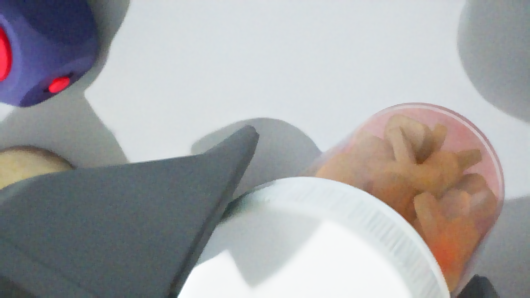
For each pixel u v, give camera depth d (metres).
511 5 0.225
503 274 0.250
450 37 0.236
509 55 0.230
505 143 0.238
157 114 0.295
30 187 0.088
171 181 0.110
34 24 0.268
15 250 0.076
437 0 0.235
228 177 0.123
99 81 0.304
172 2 0.278
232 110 0.279
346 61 0.254
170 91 0.289
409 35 0.242
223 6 0.269
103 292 0.079
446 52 0.238
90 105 0.309
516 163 0.238
